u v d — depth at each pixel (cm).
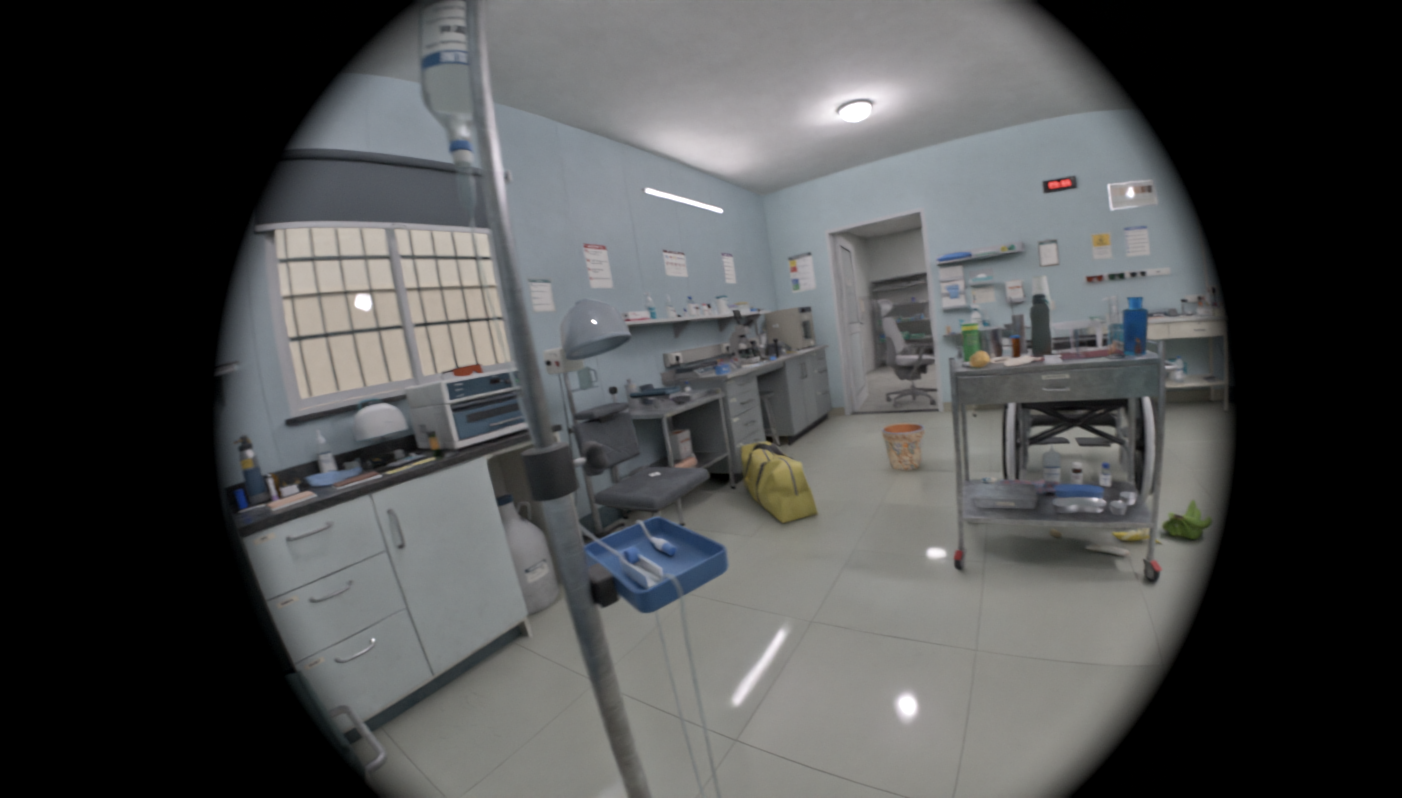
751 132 343.6
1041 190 377.5
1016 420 241.4
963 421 214.8
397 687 136.9
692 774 112.7
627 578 45.6
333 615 123.0
